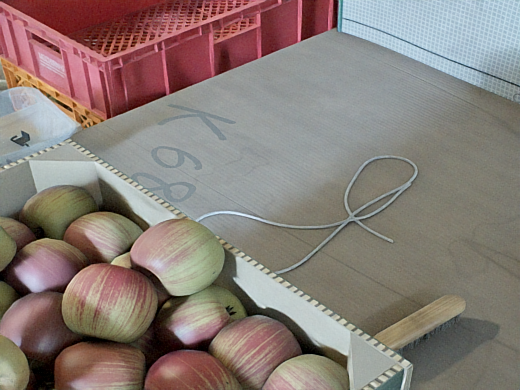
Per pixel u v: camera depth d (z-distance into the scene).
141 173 1.330
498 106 1.472
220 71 1.743
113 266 0.651
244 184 1.305
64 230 0.770
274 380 0.618
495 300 1.102
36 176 0.798
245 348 0.631
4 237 0.687
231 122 1.442
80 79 1.640
